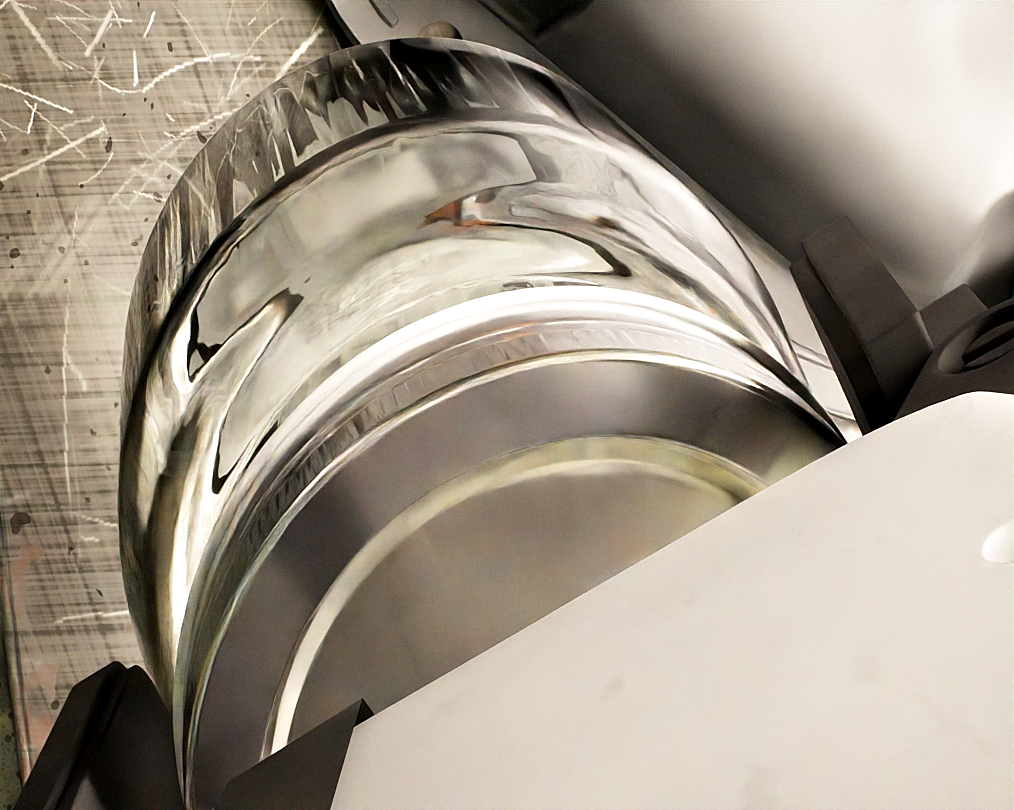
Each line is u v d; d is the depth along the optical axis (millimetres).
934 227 360
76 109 373
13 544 371
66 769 175
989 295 377
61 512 373
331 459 164
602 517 169
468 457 165
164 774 191
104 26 374
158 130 377
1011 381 135
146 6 376
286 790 116
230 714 167
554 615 125
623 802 89
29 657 371
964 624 89
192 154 379
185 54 378
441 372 166
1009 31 360
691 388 167
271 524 165
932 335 170
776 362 184
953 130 357
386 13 385
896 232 362
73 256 373
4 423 370
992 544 96
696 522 171
